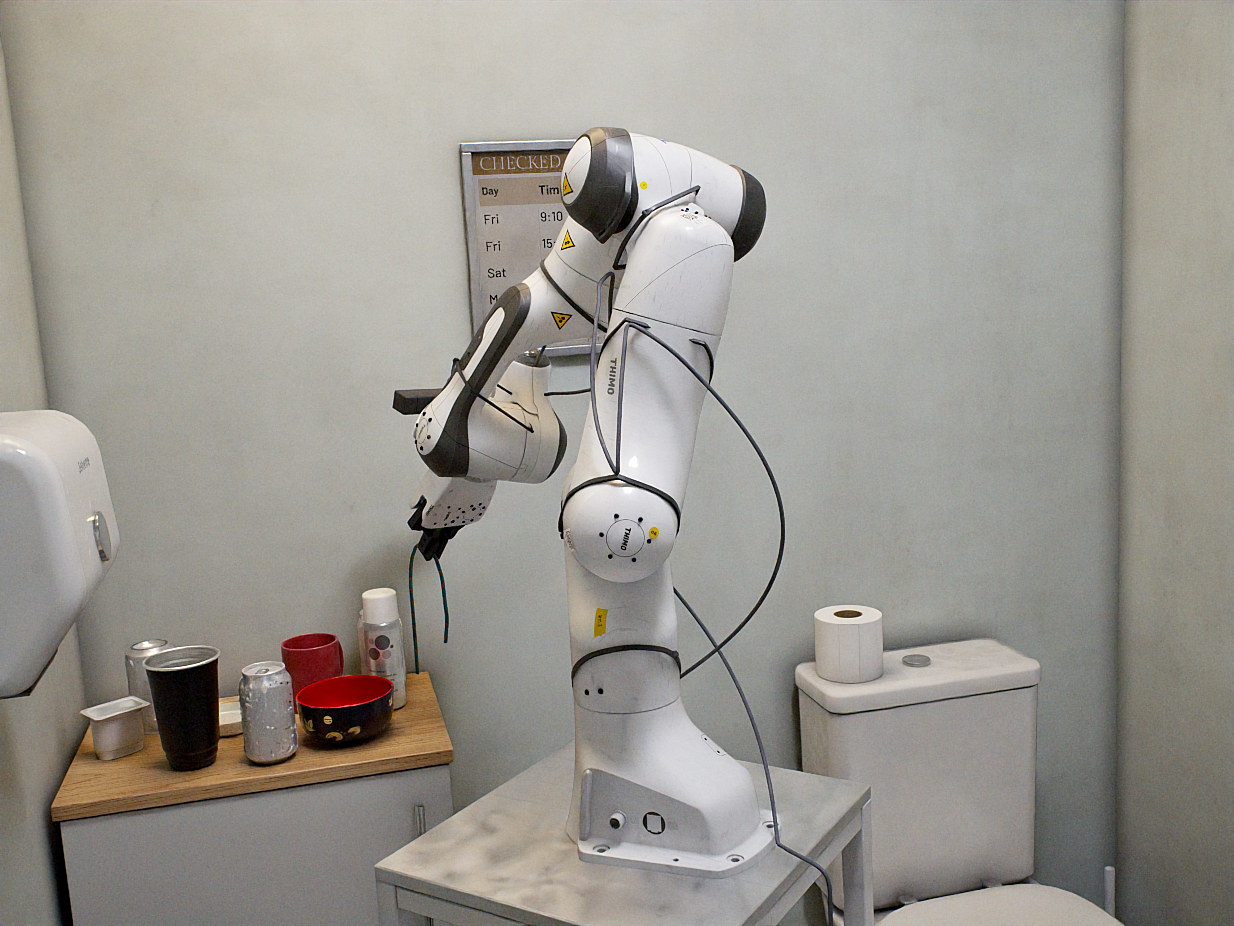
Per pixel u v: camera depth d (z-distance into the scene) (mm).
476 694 1960
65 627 1056
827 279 2008
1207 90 1904
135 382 1768
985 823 2011
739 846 1196
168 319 1767
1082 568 2207
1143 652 2179
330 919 1602
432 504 1627
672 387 1161
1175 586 2080
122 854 1524
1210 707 2024
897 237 2028
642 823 1203
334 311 1822
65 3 1677
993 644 2100
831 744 1939
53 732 1588
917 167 2019
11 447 1020
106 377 1757
